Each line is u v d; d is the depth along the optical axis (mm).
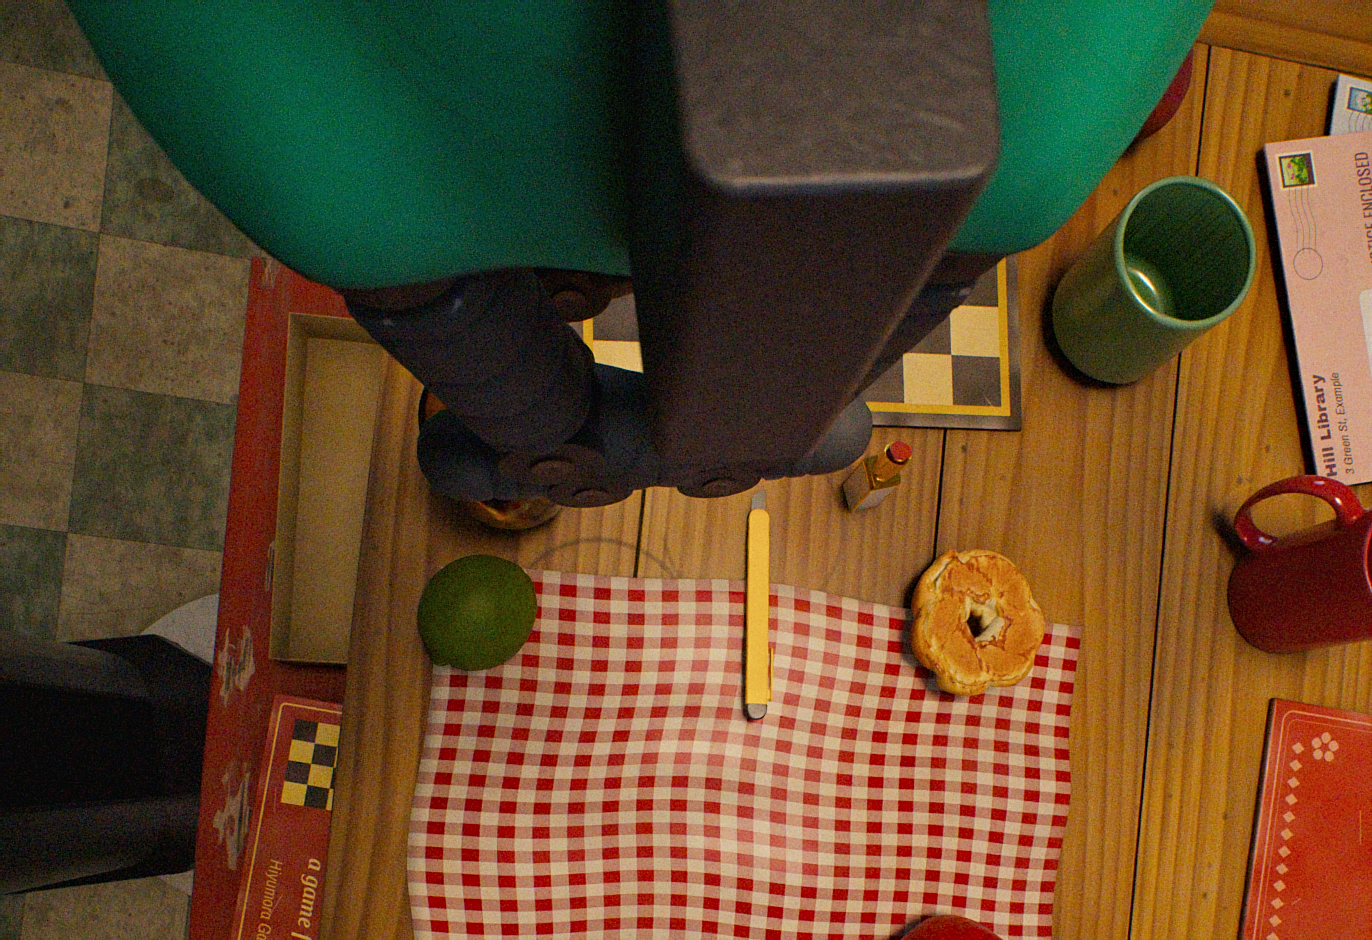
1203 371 525
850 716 492
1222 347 526
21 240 1133
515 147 51
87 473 1138
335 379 746
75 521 1136
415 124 51
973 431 505
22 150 1134
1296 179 523
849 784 490
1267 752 522
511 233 60
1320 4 537
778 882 483
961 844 499
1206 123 527
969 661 469
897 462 424
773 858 484
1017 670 470
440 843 458
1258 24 532
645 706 476
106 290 1145
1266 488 475
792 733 487
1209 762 522
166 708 1001
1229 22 529
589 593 475
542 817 469
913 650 479
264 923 703
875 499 476
